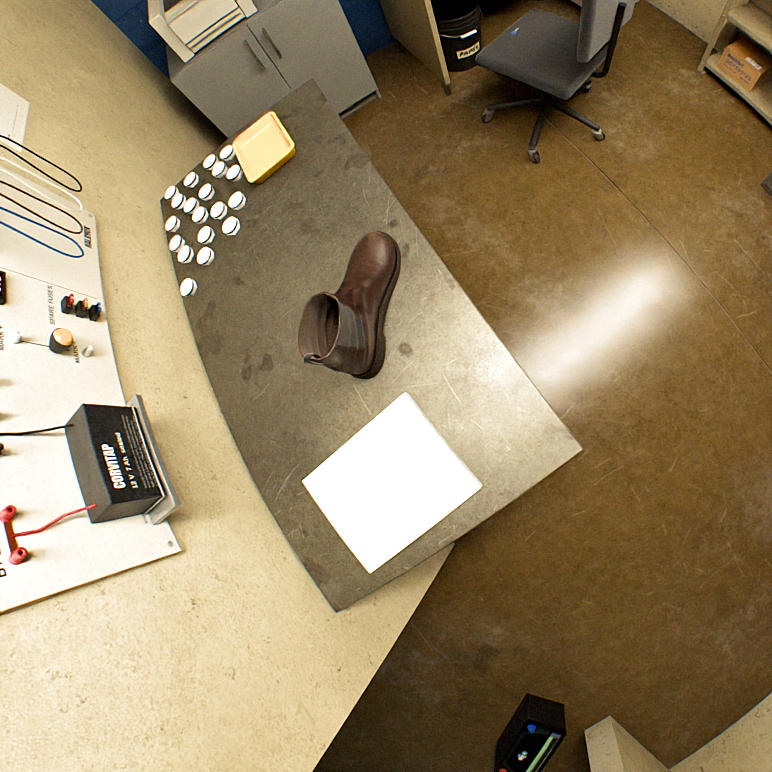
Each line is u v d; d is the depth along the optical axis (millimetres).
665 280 1588
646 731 1098
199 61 1042
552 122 1803
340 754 1065
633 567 1309
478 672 1205
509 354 683
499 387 670
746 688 1123
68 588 207
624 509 1370
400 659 1219
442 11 1713
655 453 1419
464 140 1788
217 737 235
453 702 1164
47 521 225
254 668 352
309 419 661
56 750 116
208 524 472
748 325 1531
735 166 1730
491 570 1323
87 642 196
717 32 1598
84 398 357
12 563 169
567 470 1415
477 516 616
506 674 1201
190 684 260
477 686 1186
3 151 338
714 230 1642
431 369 680
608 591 1288
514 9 2066
